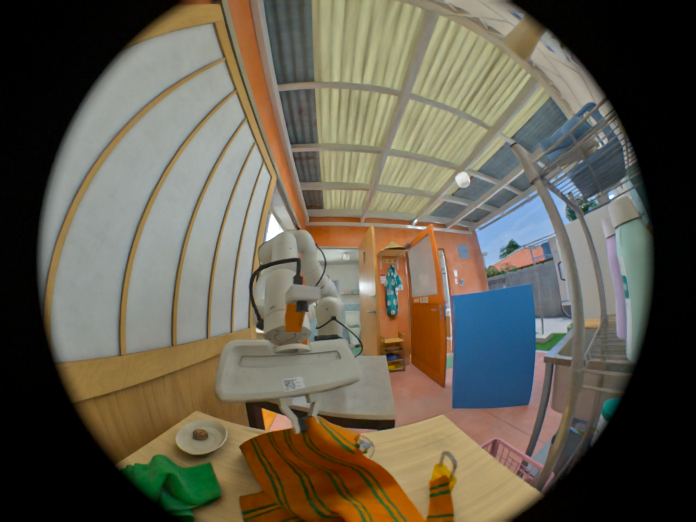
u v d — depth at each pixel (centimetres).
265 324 20.9
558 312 186.8
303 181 185.0
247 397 11.7
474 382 84.4
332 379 18.0
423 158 134.9
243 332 61.7
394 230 261.6
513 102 49.6
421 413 90.9
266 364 16.0
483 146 96.1
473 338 96.2
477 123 81.8
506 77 37.2
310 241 61.7
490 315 92.6
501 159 115.4
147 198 18.8
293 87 69.2
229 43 18.2
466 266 256.1
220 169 44.4
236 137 48.6
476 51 31.1
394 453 16.7
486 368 82.7
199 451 9.8
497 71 36.9
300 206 205.9
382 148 132.6
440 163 136.5
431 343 160.2
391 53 49.0
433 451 15.0
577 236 39.1
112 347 9.0
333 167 164.3
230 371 12.8
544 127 54.6
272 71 52.9
